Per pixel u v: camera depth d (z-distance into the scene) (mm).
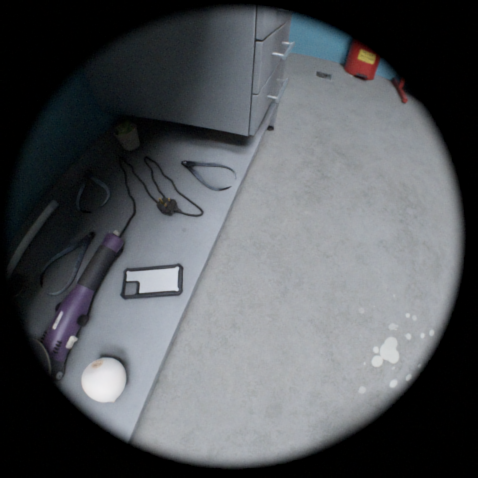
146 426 469
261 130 827
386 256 719
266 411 495
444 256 715
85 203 640
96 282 464
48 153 660
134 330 454
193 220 605
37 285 499
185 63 509
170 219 606
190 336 593
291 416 487
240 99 555
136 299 490
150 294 484
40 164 643
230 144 779
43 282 504
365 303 636
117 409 369
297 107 1223
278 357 564
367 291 656
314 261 712
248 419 486
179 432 466
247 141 789
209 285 669
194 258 544
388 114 1244
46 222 603
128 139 719
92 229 589
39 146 613
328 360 556
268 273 690
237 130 647
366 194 868
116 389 342
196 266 533
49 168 685
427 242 748
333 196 859
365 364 546
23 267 523
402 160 997
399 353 553
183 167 716
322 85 1411
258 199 849
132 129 725
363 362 549
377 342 575
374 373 531
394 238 757
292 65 1605
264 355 567
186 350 573
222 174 699
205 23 405
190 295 497
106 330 451
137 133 749
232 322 613
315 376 537
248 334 596
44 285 500
